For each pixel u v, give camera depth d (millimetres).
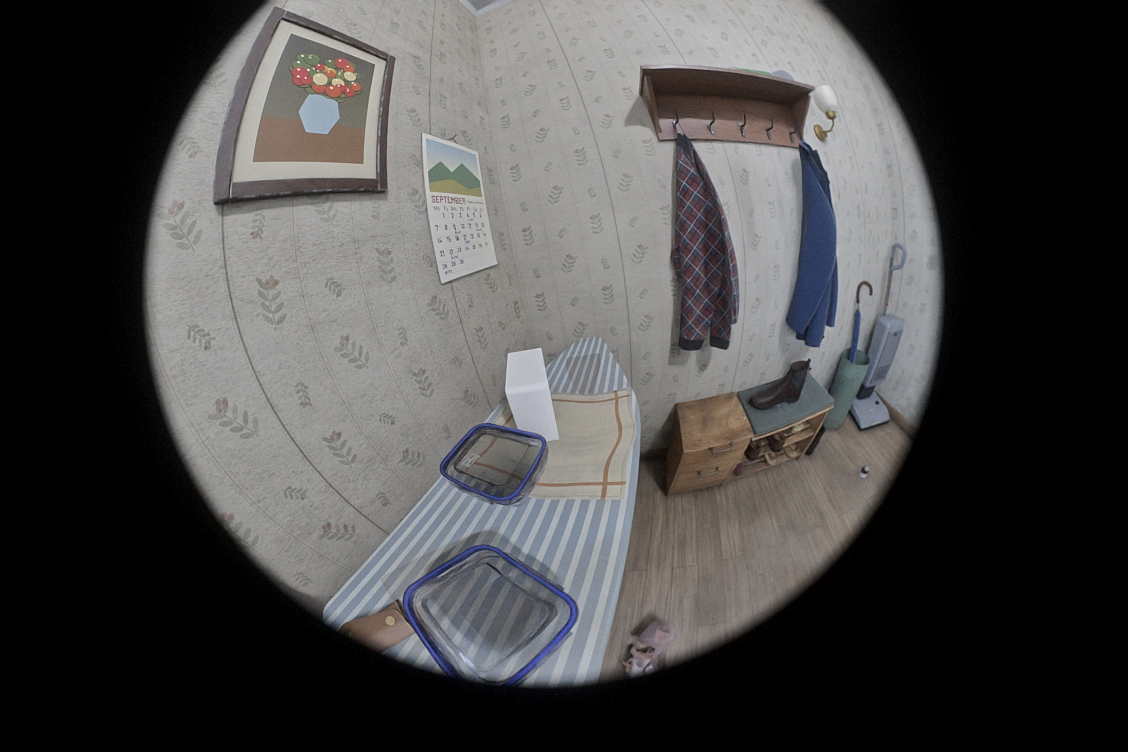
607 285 892
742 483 537
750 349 739
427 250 530
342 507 153
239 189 88
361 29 172
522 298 1006
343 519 139
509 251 942
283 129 131
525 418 391
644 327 884
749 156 559
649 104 602
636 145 722
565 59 672
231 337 90
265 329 149
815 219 408
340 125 243
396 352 406
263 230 147
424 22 351
